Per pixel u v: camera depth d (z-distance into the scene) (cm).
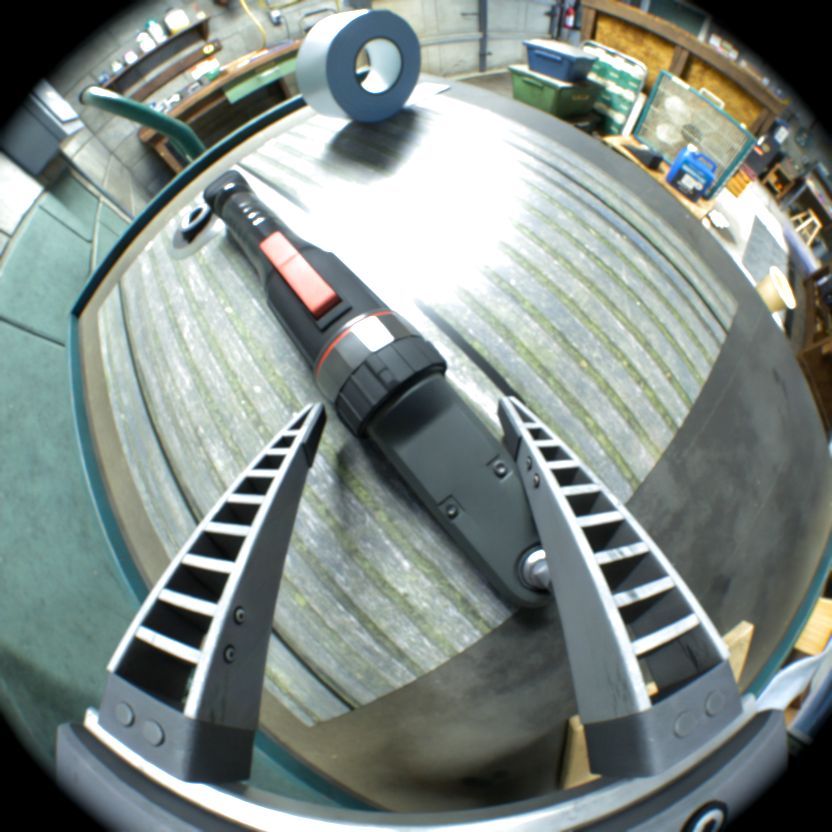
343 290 9.0
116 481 13.0
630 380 11.1
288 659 10.6
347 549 11.2
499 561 8.1
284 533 6.7
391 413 8.4
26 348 12.3
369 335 8.3
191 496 12.2
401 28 7.8
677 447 10.5
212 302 13.7
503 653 10.0
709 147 49.2
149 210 16.2
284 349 12.7
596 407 11.1
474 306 12.1
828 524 7.0
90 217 31.7
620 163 13.2
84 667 6.2
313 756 9.5
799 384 9.5
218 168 16.8
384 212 13.4
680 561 9.6
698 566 9.4
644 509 10.3
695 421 10.5
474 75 152.1
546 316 11.8
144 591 11.5
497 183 13.2
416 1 59.1
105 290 16.3
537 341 11.7
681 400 10.6
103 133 43.2
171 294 14.4
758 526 9.0
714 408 10.4
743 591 8.5
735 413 10.2
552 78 68.5
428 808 8.1
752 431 9.9
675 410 10.6
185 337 13.6
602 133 108.2
